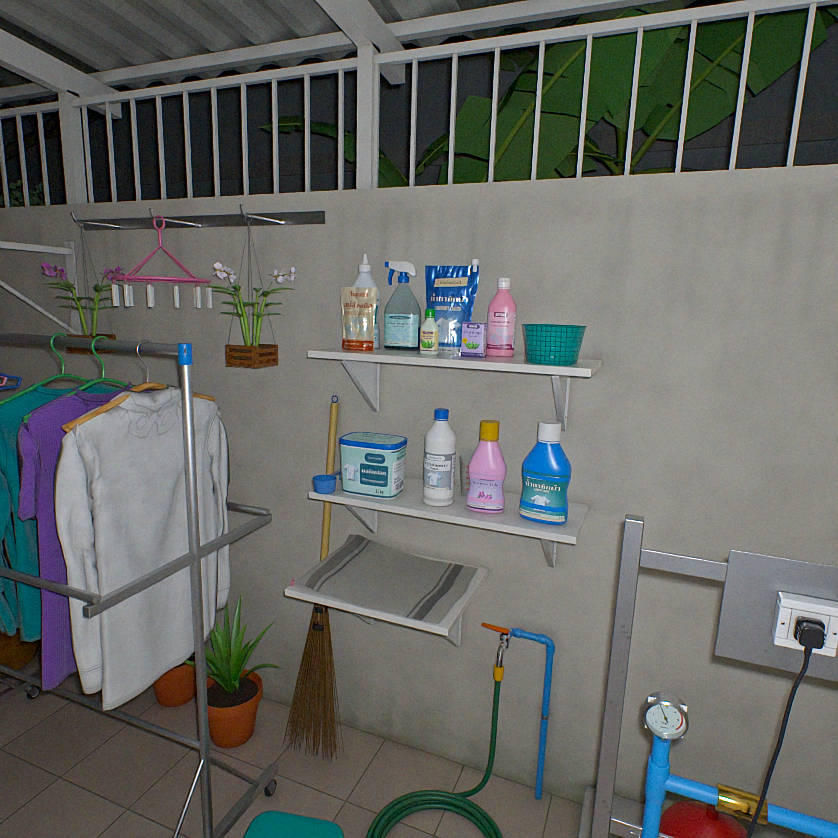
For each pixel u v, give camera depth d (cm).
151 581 129.5
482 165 265.9
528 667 185.1
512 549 180.3
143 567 142.1
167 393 142.7
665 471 159.2
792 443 146.5
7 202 247.0
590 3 163.3
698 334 150.3
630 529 95.2
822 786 157.7
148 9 191.2
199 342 213.2
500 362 144.8
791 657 88.5
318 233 187.0
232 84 195.5
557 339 140.8
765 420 147.9
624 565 96.6
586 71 154.5
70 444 120.3
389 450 164.4
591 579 172.3
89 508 128.7
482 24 176.2
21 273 242.9
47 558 132.3
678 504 159.4
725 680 162.7
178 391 146.2
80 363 238.8
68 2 190.0
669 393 155.4
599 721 179.1
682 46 246.8
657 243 150.3
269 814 153.8
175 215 207.4
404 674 203.9
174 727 214.2
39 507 129.7
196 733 211.6
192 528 140.2
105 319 229.2
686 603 163.1
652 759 97.2
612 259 155.1
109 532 129.7
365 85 176.2
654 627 167.7
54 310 239.2
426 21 181.1
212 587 164.5
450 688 197.7
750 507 152.7
